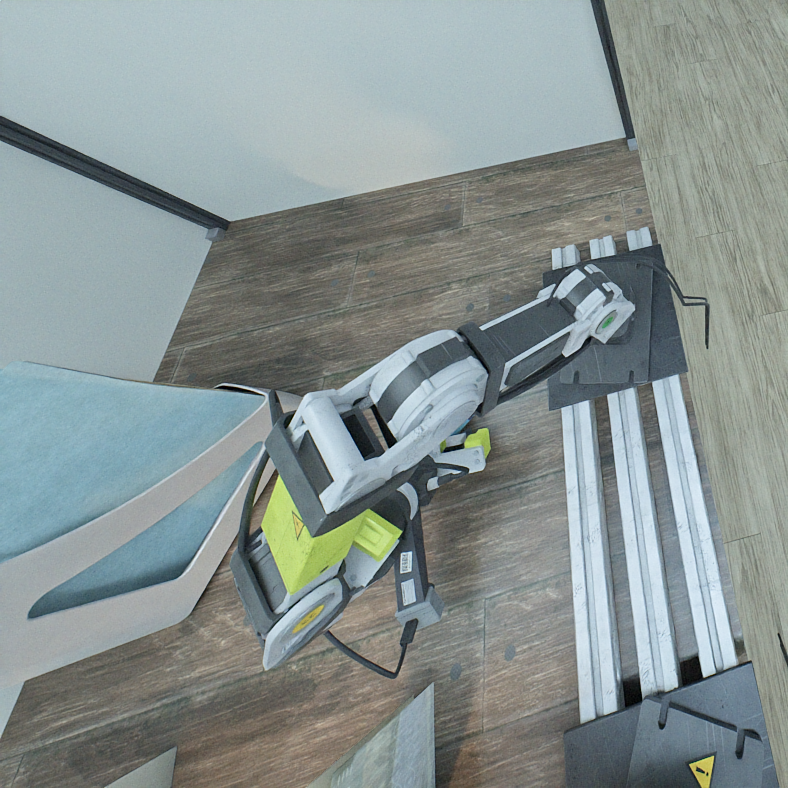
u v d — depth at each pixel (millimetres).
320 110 681
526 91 756
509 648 503
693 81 2038
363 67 638
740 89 2001
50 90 553
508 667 495
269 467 591
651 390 652
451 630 513
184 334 717
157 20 519
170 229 747
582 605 494
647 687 457
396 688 488
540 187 864
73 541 411
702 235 1586
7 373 385
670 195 1686
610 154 906
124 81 568
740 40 2196
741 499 1148
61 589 436
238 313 734
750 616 1023
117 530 441
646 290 685
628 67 2103
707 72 2070
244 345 704
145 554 500
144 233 708
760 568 1070
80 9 490
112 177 666
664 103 1962
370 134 746
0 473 389
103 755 465
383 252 792
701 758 421
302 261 786
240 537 353
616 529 562
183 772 457
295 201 836
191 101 614
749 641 1000
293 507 333
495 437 623
